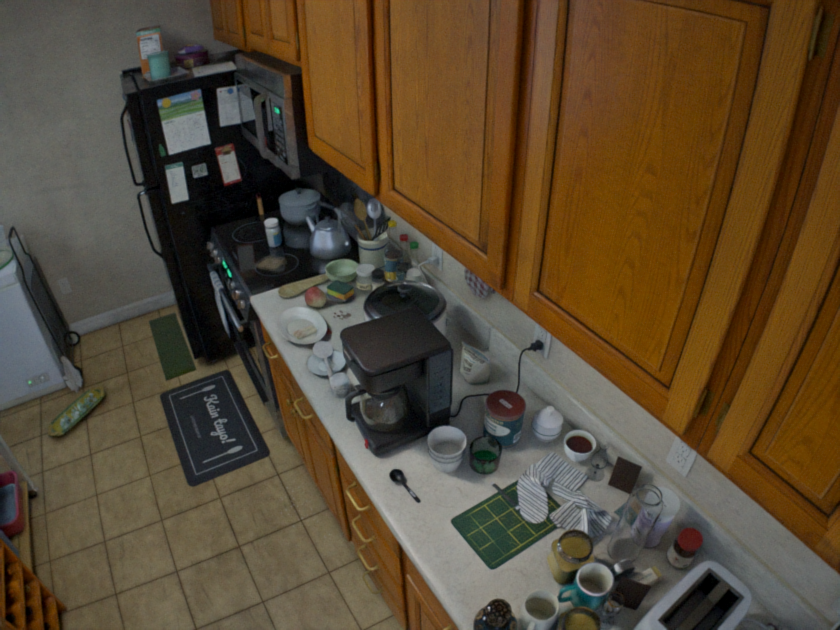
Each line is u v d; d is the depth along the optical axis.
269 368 2.456
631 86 0.717
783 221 0.604
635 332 0.873
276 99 1.921
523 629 1.116
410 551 1.302
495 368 1.855
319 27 1.563
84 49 2.605
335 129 1.699
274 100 1.947
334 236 2.404
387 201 1.530
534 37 0.867
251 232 2.666
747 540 1.153
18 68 2.441
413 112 1.255
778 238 0.618
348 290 2.146
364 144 1.543
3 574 1.489
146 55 2.435
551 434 1.549
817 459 0.626
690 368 0.790
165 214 2.628
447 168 1.208
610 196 0.827
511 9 0.860
